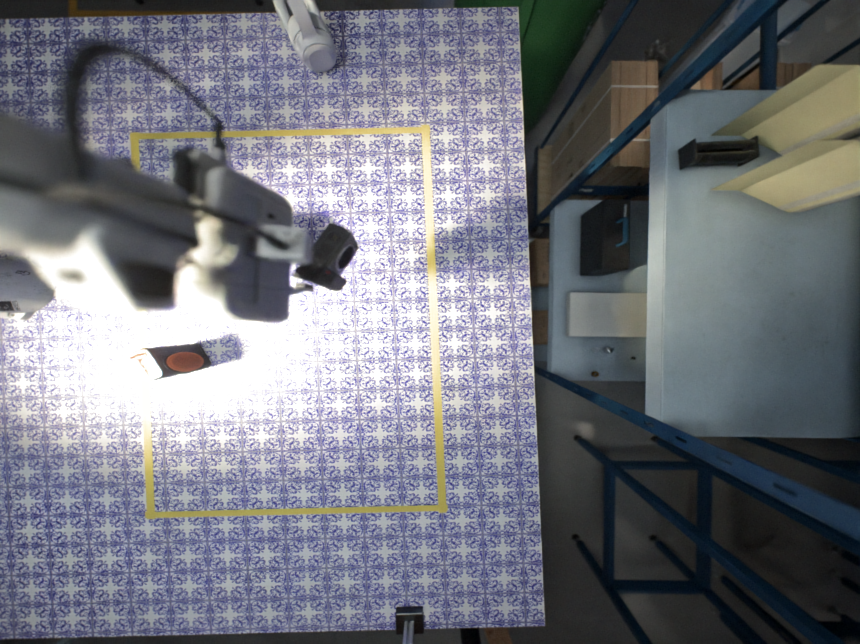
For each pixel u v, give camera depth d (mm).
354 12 429
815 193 329
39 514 429
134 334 429
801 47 961
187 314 429
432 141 429
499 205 429
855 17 906
